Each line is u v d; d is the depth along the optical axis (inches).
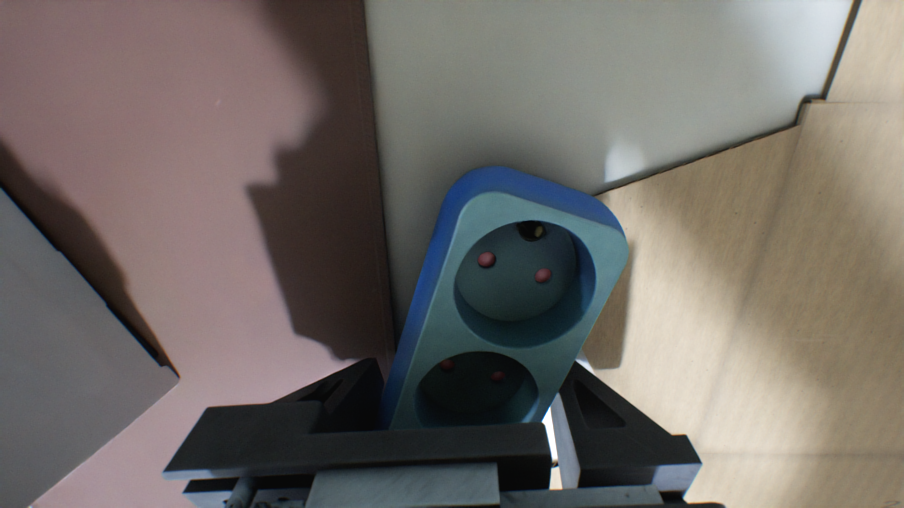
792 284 5.15
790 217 4.77
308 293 5.20
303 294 5.20
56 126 4.32
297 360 5.66
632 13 3.99
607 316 5.37
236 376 5.79
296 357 5.64
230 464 3.01
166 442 6.37
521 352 3.97
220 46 3.99
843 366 5.71
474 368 4.71
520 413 4.62
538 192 3.48
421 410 4.48
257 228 4.82
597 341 5.55
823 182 4.58
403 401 4.15
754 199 4.67
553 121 4.42
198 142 4.39
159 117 4.28
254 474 3.04
